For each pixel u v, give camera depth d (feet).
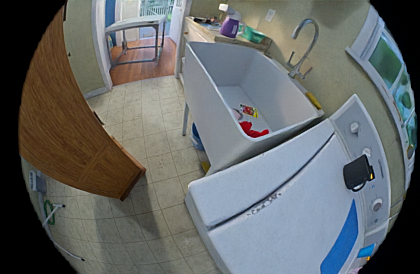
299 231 0.417
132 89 4.361
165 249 1.950
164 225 2.345
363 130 0.776
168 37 8.488
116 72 4.689
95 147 1.072
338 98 1.401
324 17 0.935
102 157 1.258
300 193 0.550
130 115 3.723
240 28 2.259
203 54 1.946
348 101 0.941
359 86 0.947
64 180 0.541
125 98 4.028
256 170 0.576
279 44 2.149
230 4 2.856
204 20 2.365
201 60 2.038
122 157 1.727
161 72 5.390
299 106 1.796
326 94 1.607
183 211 2.701
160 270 1.476
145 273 1.232
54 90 0.290
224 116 1.044
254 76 2.547
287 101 1.989
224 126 1.092
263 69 2.281
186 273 1.621
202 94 1.414
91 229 1.322
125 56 5.648
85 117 0.772
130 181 2.315
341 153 0.923
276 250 0.350
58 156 0.471
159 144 3.521
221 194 0.474
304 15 1.272
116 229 1.766
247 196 0.493
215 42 1.968
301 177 0.612
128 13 4.751
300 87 1.820
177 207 2.718
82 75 2.522
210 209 0.429
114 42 6.097
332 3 0.555
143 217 2.281
